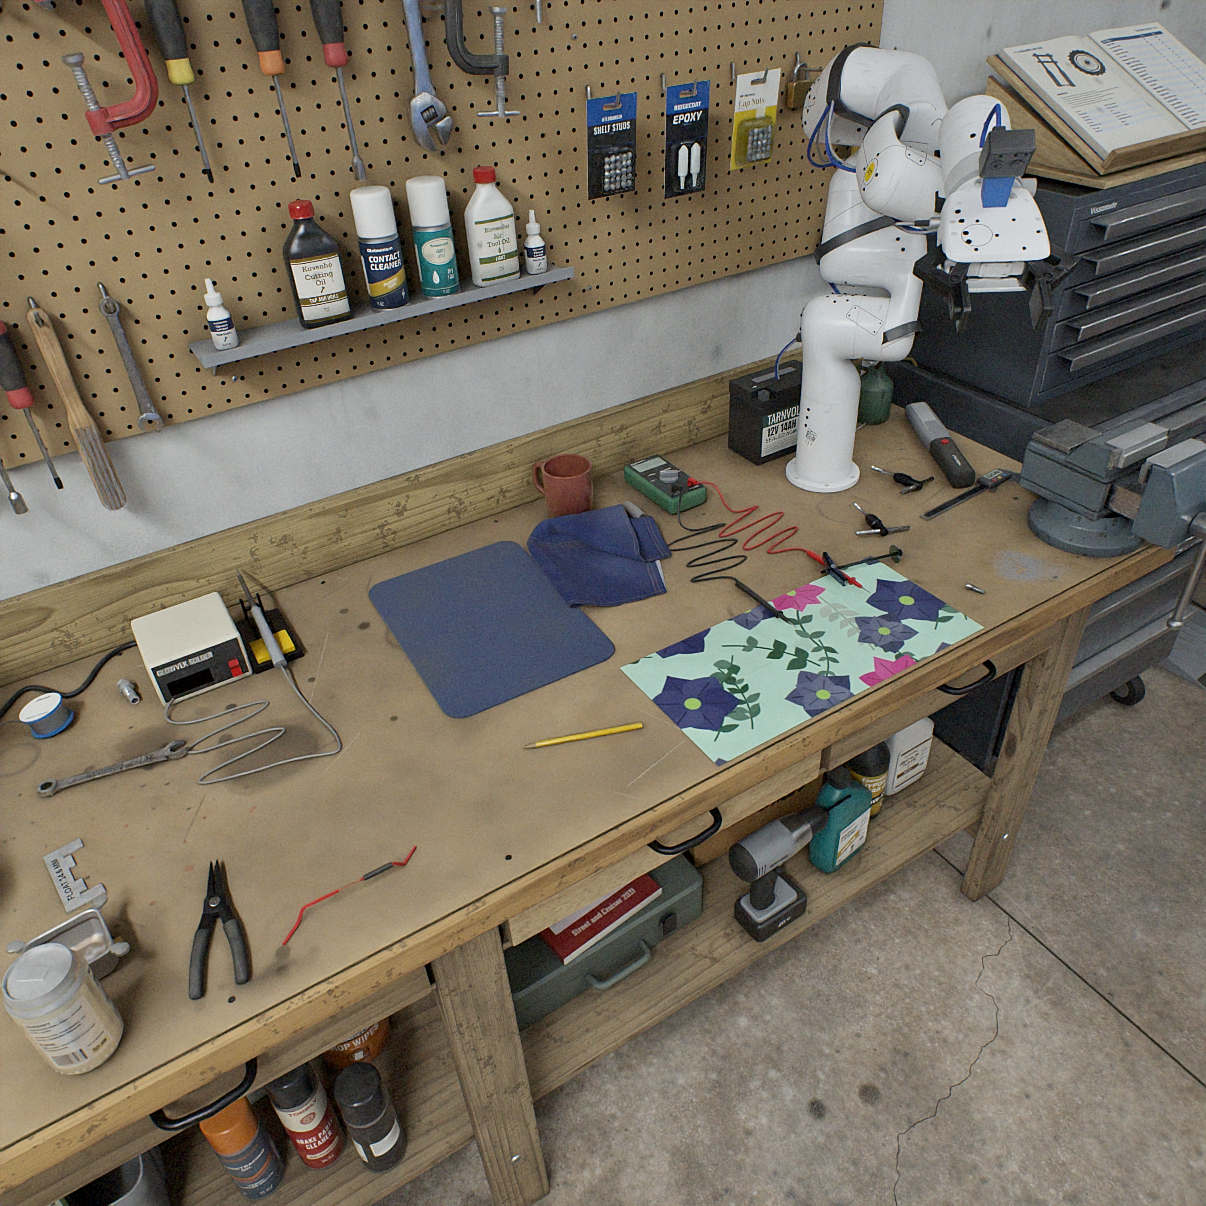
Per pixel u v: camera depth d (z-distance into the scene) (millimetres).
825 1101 1683
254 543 1400
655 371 1664
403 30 1167
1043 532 1459
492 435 1550
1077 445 1426
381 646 1338
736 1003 1839
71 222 1084
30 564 1266
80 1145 844
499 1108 1354
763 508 1581
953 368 1829
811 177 1608
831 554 1464
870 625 1319
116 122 1013
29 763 1186
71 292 1118
